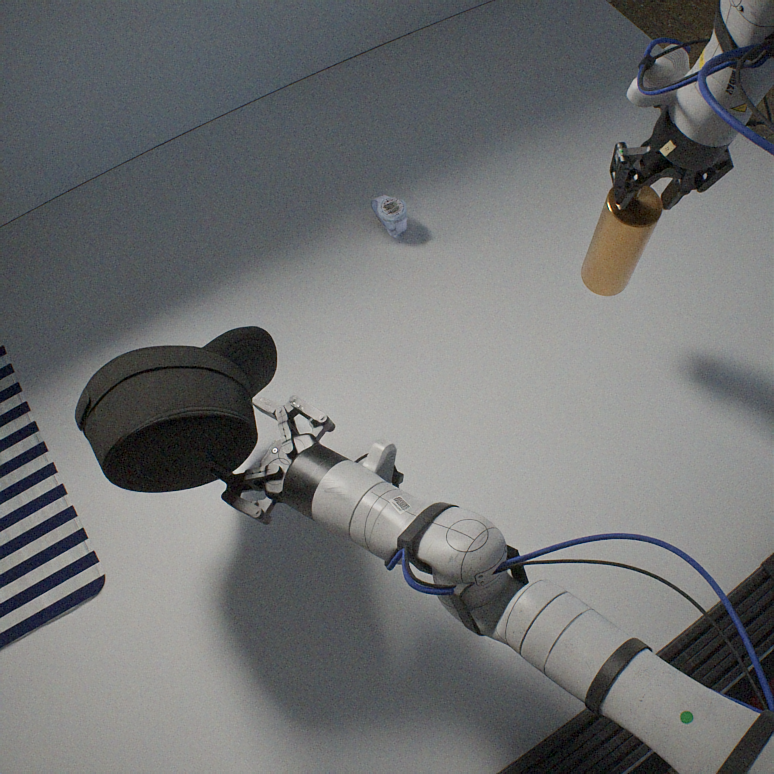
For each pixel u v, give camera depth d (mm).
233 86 1295
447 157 1301
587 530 1029
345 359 1133
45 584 977
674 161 729
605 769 872
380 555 722
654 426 1096
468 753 903
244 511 799
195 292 1178
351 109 1346
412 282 1192
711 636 937
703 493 1052
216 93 1286
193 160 1291
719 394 1119
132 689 926
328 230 1231
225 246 1215
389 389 1114
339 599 984
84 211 1243
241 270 1196
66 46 1030
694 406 1110
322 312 1166
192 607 975
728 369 1138
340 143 1311
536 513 1038
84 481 1044
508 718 922
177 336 1144
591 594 991
